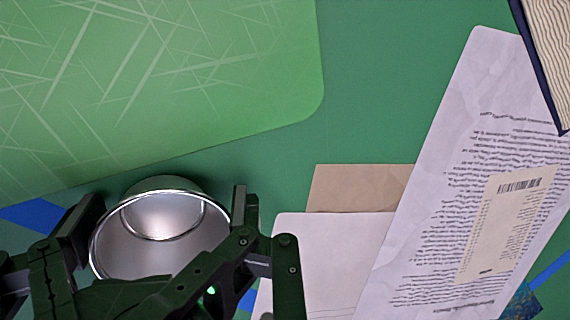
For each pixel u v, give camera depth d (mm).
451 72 253
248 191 248
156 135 198
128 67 178
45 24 160
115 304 141
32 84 169
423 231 323
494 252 372
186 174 228
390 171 278
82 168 195
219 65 191
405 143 271
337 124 244
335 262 307
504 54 259
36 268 157
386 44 228
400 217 305
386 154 270
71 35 165
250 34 189
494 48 254
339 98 236
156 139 199
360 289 334
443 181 301
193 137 205
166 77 186
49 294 139
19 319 240
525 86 280
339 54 221
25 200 193
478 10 237
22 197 192
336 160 258
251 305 302
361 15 214
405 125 263
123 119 189
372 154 266
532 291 440
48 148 185
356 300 340
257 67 198
